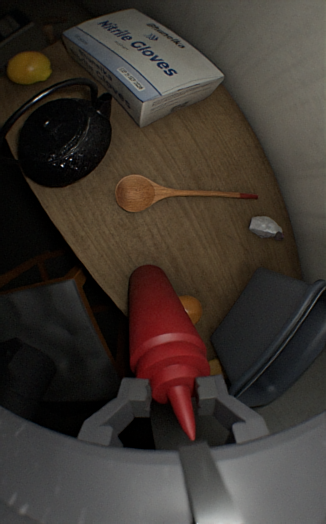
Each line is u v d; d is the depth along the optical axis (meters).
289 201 0.251
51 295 0.324
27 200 0.907
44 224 0.977
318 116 0.104
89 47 0.086
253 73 0.124
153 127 0.194
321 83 0.063
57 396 0.418
